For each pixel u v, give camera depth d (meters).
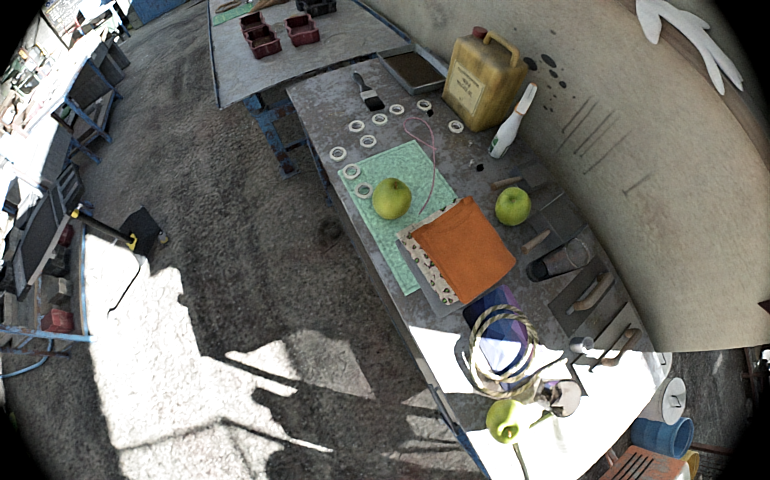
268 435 1.116
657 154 0.387
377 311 1.367
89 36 1.665
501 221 0.591
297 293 1.395
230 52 1.002
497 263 0.547
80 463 0.830
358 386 1.228
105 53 1.862
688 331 0.406
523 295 0.558
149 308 1.328
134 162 1.759
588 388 0.463
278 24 1.089
